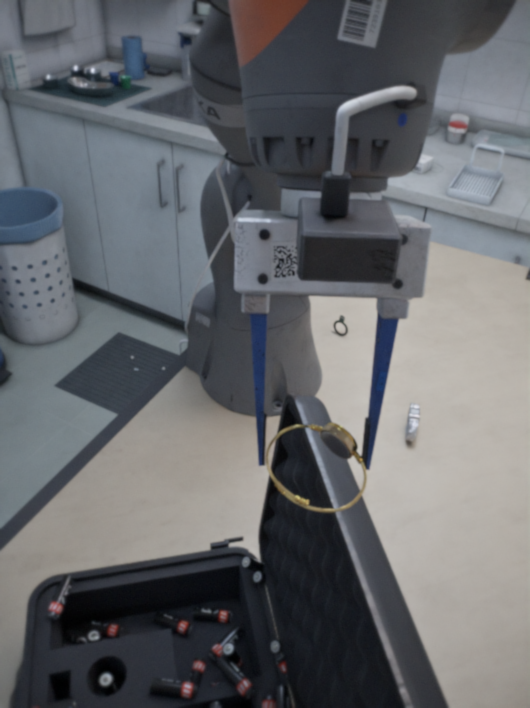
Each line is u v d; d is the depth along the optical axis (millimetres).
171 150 2064
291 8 271
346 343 1279
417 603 832
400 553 892
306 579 589
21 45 2300
